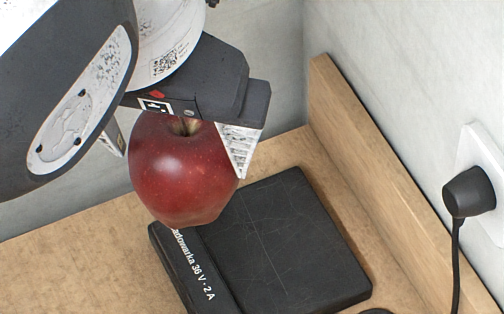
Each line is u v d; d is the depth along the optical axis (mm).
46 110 471
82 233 1208
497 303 1082
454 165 1051
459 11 928
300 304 1149
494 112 941
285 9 1234
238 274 1163
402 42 1050
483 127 969
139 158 795
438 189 1105
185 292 1141
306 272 1168
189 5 582
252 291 1154
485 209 978
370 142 1161
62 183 1274
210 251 1175
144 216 1223
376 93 1152
